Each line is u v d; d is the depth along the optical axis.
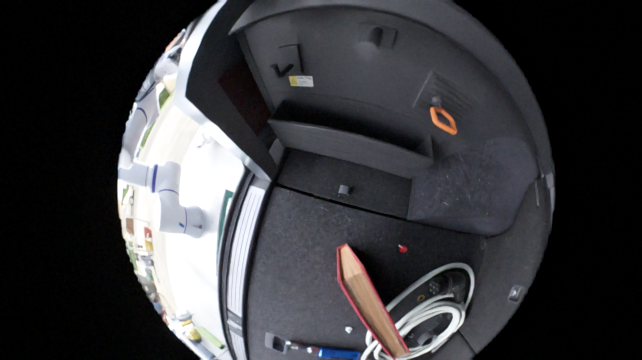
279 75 0.121
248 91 0.190
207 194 0.509
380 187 0.338
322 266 0.284
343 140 0.204
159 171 0.226
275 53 0.115
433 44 0.059
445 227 0.304
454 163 0.209
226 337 0.143
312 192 0.333
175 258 0.758
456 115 0.128
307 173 0.346
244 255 0.272
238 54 0.109
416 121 0.182
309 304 0.253
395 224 0.312
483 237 0.285
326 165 0.353
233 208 0.294
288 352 0.181
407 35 0.064
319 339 0.213
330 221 0.314
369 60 0.114
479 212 0.163
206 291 0.722
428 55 0.076
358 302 0.108
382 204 0.326
